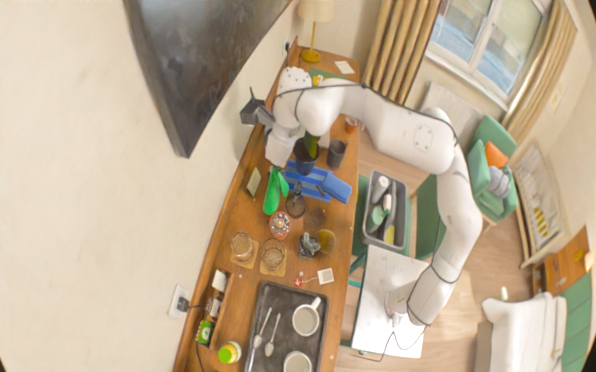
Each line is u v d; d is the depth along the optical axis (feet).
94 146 0.655
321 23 5.551
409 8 3.814
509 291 4.186
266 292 2.242
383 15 4.234
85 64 0.491
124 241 0.942
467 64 4.643
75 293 0.523
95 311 0.654
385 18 4.293
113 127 0.764
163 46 0.788
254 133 3.107
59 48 0.319
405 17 4.030
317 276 2.383
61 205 0.473
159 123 1.143
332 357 1.922
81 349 0.473
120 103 0.778
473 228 0.969
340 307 2.210
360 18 5.100
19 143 0.204
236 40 1.542
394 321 2.146
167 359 1.429
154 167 1.173
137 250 1.071
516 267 4.612
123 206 0.920
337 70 4.534
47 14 0.187
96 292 0.684
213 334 1.835
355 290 4.619
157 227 1.284
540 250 3.431
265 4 1.916
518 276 4.404
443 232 2.573
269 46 3.037
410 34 4.307
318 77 4.258
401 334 2.147
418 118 1.085
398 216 3.712
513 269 4.592
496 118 5.202
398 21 4.477
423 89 5.937
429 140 1.026
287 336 2.015
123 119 0.826
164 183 1.312
